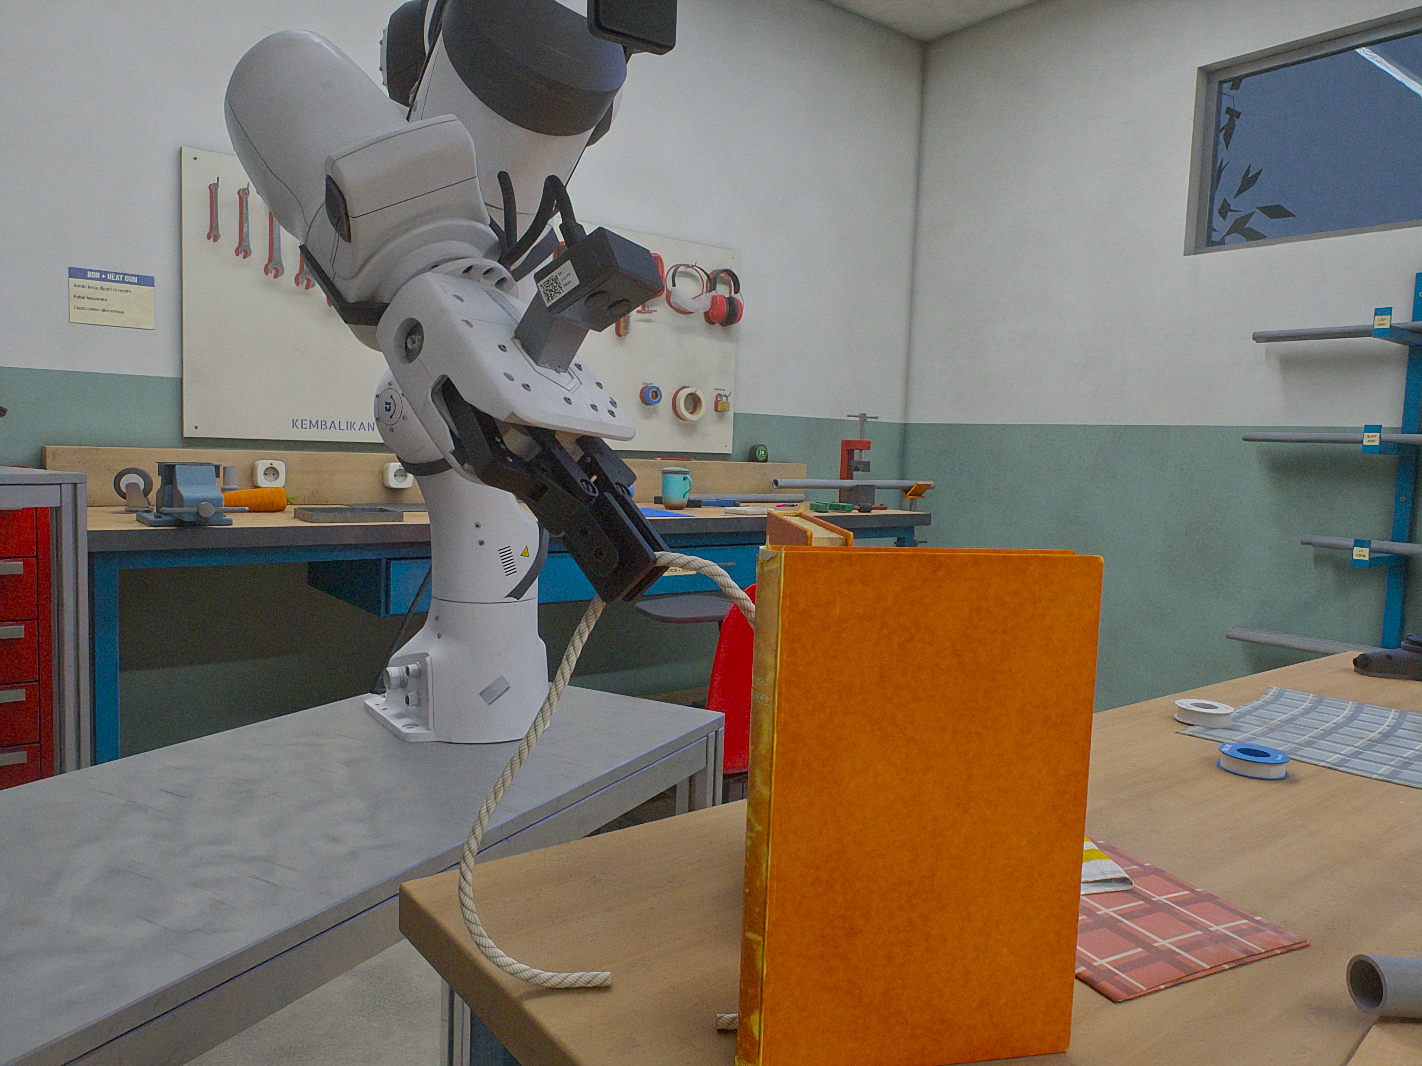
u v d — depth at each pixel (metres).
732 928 0.542
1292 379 3.022
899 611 0.405
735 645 1.866
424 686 1.028
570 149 0.566
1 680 1.989
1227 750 0.859
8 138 2.288
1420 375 2.737
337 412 2.771
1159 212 3.336
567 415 0.447
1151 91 3.349
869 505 3.207
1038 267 3.703
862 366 4.043
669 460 3.430
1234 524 3.165
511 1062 0.548
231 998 0.593
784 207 3.719
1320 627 2.975
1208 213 3.283
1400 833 0.720
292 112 0.500
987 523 3.906
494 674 1.018
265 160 0.507
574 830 0.902
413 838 0.766
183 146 2.488
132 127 2.434
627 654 3.462
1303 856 0.671
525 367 0.452
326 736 1.013
